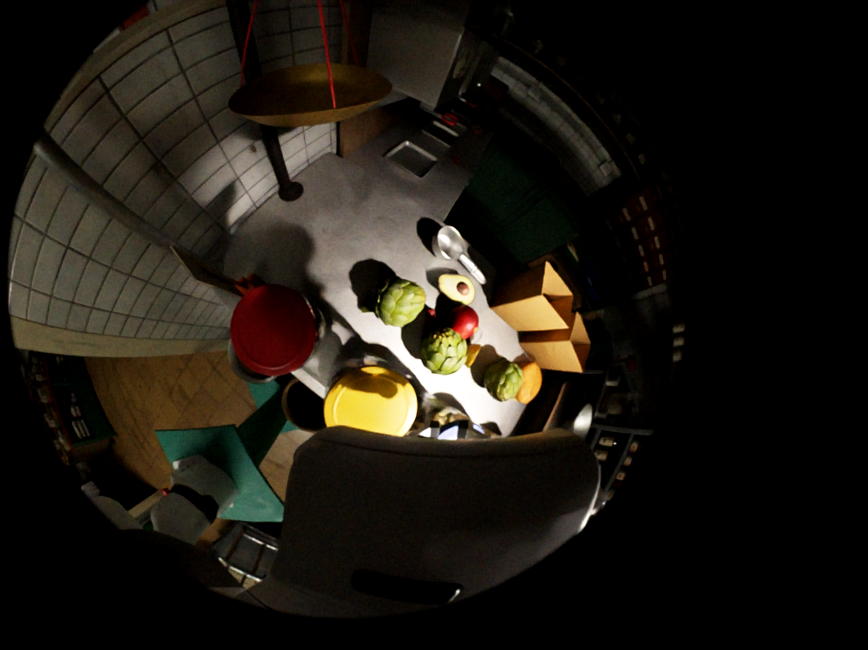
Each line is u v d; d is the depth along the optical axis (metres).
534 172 0.714
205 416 0.940
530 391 0.295
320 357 0.357
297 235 0.425
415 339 0.375
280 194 0.450
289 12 0.106
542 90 0.413
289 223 0.433
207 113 0.184
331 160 0.497
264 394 1.027
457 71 0.226
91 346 0.148
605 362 0.560
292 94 0.194
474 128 0.645
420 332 0.379
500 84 0.496
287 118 0.132
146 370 0.963
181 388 0.976
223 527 0.533
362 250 0.422
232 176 0.323
